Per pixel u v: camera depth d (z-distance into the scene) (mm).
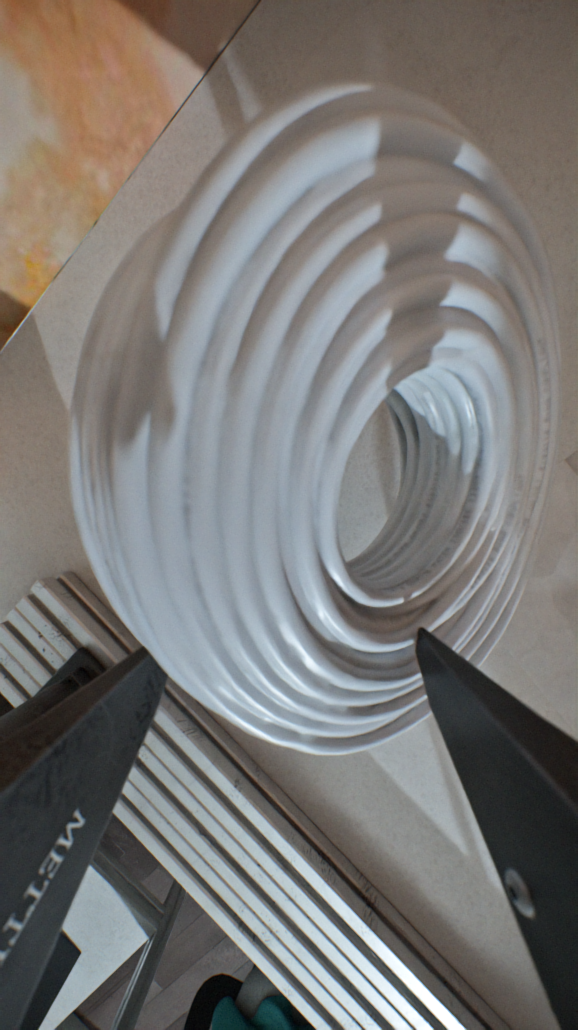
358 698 89
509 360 96
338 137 51
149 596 56
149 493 52
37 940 60
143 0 172
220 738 241
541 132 194
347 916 219
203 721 241
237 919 233
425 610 110
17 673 233
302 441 61
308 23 204
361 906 224
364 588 89
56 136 186
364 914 221
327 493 70
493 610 129
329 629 80
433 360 79
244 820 227
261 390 54
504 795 63
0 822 53
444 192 64
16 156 180
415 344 70
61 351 241
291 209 52
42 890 60
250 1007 718
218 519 56
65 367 242
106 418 52
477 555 118
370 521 225
